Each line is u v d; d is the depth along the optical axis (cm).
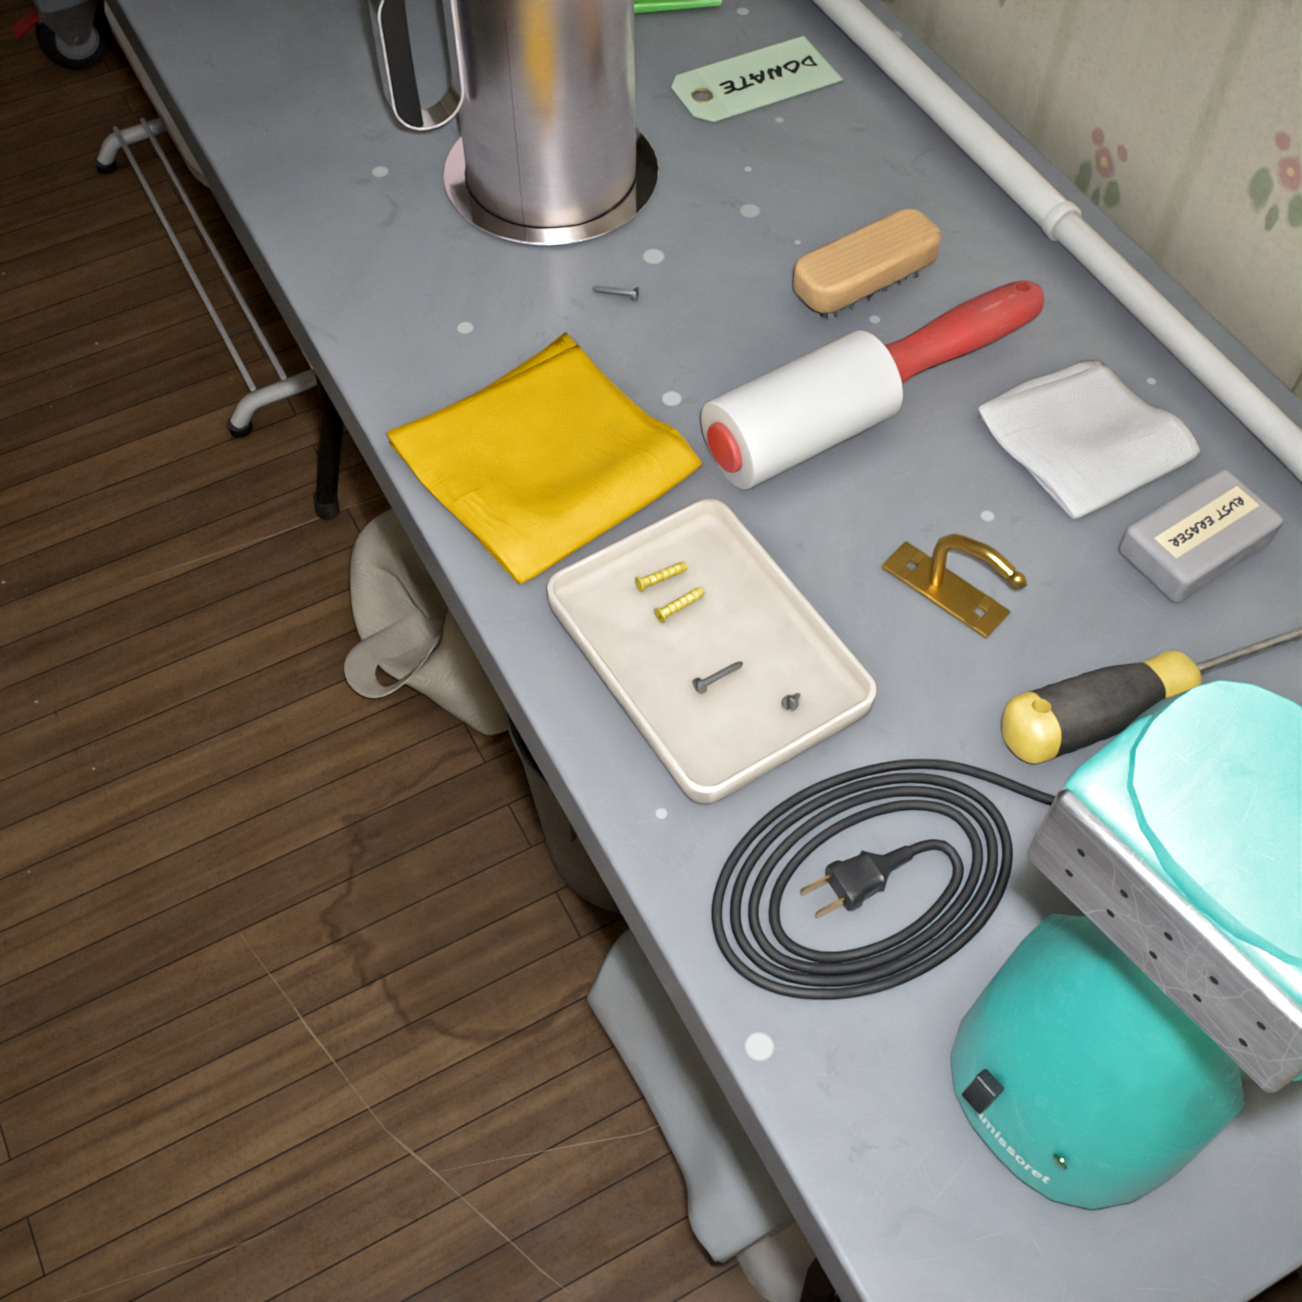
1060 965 55.2
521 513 77.7
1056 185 93.9
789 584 74.6
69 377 188.0
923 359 81.4
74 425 183.5
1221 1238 59.1
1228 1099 54.2
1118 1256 58.7
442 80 99.9
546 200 89.5
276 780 156.1
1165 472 80.2
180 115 99.2
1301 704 72.7
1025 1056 55.5
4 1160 134.6
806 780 70.5
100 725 159.8
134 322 193.3
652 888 67.4
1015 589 76.6
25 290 196.7
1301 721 41.3
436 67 100.6
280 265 90.0
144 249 201.0
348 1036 140.9
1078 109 94.5
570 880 146.7
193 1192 133.1
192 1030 141.3
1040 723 68.2
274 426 183.3
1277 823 39.6
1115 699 69.3
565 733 71.9
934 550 74.3
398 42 81.5
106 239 202.1
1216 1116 54.2
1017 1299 57.8
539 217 90.7
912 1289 58.1
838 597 76.3
